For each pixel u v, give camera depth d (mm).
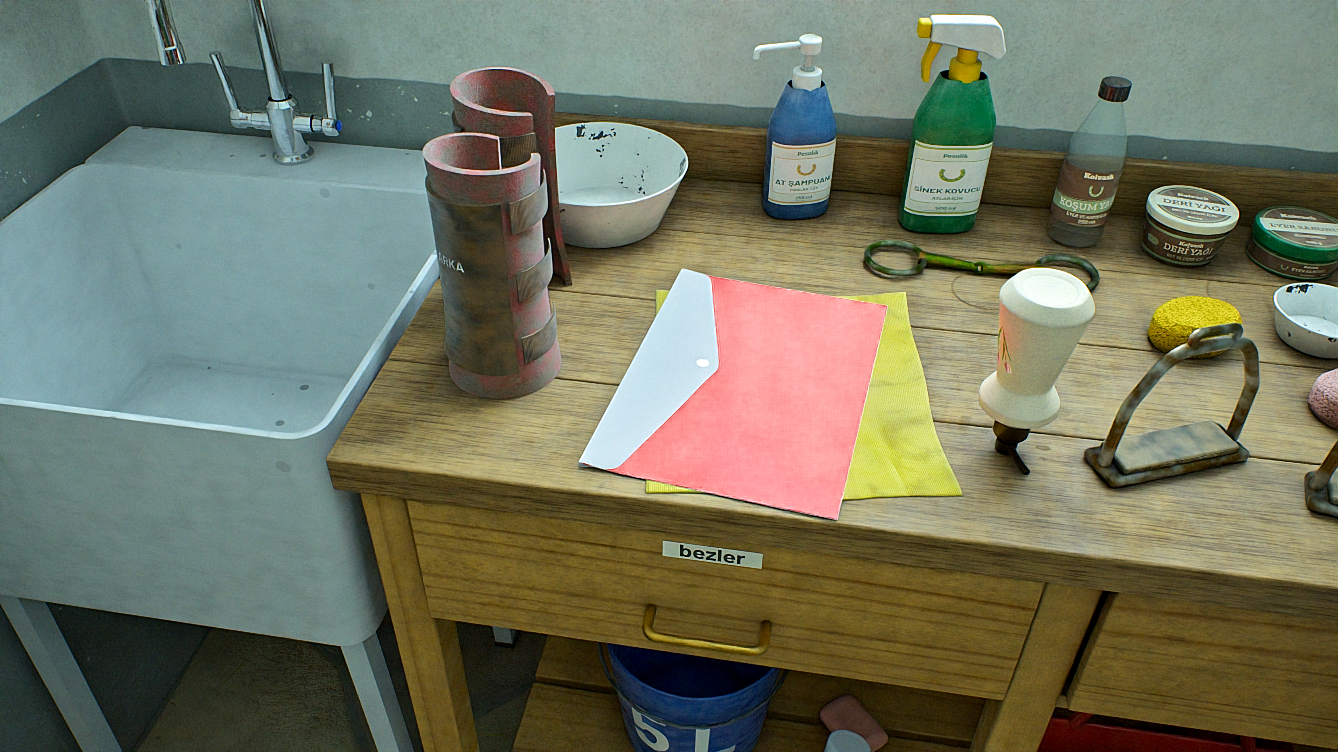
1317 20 1134
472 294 928
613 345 1064
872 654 984
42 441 1017
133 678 1644
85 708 1423
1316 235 1159
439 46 1325
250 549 1080
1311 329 1030
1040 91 1233
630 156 1302
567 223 1173
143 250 1437
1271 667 904
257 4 1250
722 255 1200
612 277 1162
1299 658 891
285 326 1471
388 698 1282
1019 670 985
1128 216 1275
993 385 896
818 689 1577
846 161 1293
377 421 969
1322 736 948
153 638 1685
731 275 1167
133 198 1390
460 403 990
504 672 1776
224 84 1329
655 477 910
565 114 1329
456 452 937
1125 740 1391
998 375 890
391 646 1817
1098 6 1163
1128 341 1074
